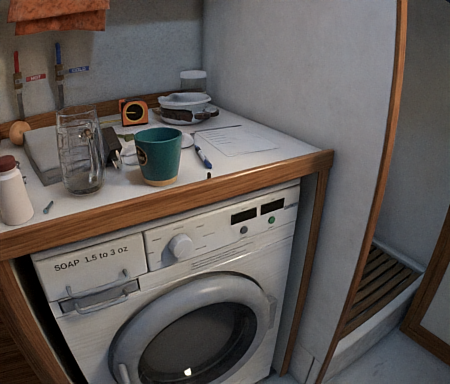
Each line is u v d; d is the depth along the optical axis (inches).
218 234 28.50
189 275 28.85
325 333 37.97
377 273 56.87
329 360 39.00
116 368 26.81
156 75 44.85
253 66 38.41
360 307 49.66
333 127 30.81
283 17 32.18
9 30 31.53
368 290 53.08
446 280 43.95
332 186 32.68
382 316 46.55
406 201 57.90
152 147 23.18
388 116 25.30
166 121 38.86
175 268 27.61
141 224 24.23
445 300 44.33
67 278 22.27
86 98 40.81
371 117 26.87
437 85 46.90
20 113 35.19
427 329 47.84
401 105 54.23
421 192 54.64
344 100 28.88
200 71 44.31
